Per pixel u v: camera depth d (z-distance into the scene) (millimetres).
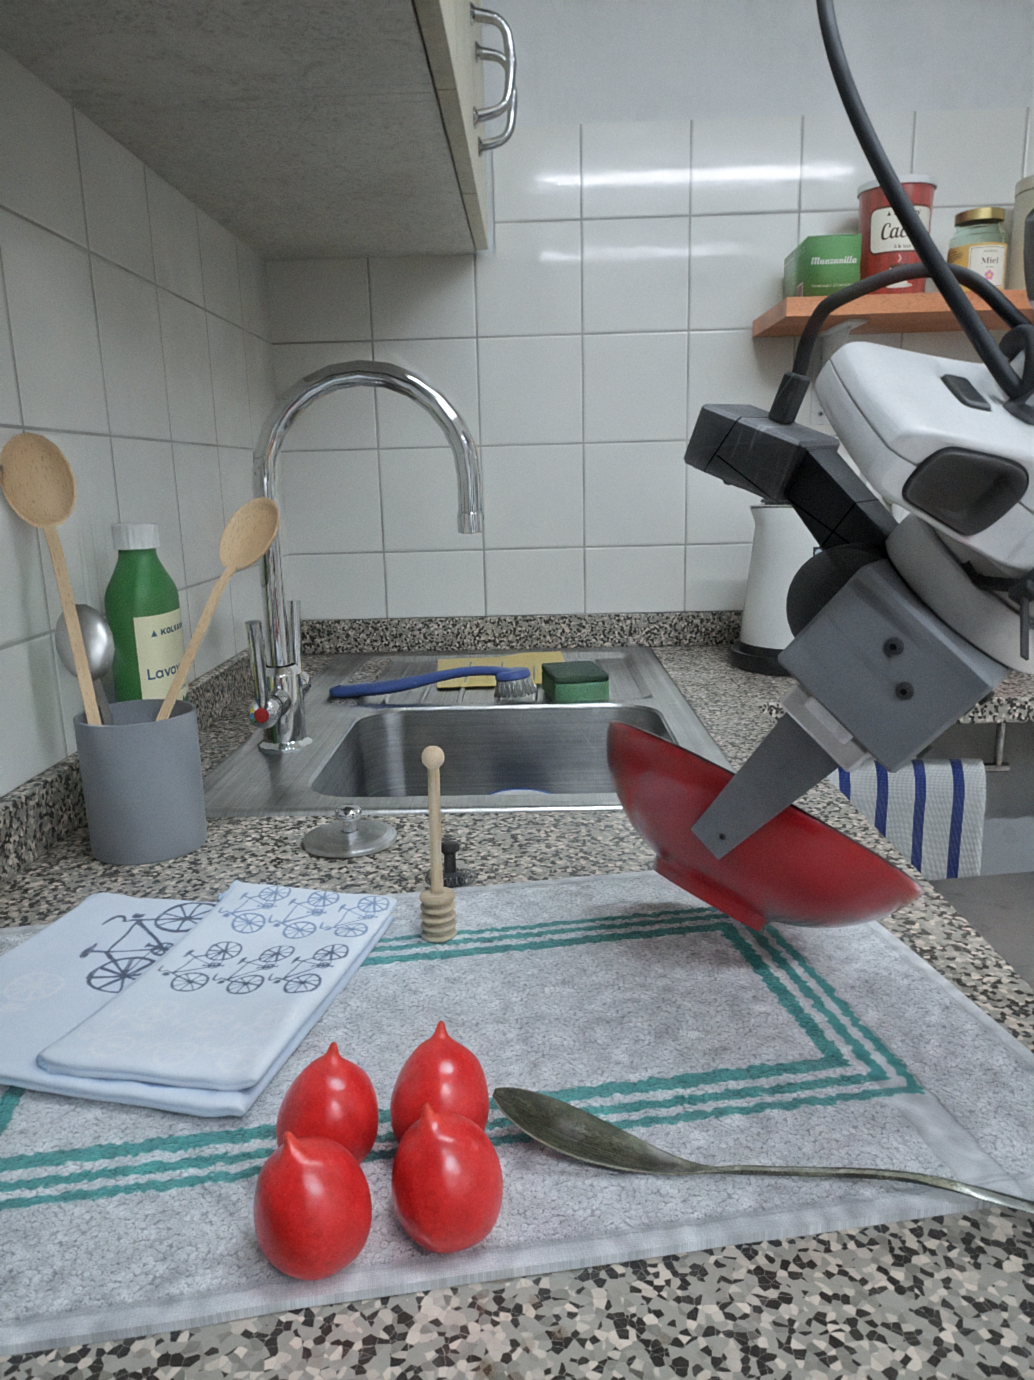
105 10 639
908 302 1191
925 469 270
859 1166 361
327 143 902
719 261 1362
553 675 1131
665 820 428
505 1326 302
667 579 1463
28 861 681
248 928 533
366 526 1456
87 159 822
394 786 1119
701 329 1383
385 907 552
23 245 715
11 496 684
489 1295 314
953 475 272
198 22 659
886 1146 372
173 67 729
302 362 1406
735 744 935
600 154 1335
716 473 364
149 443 943
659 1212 341
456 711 1109
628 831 716
